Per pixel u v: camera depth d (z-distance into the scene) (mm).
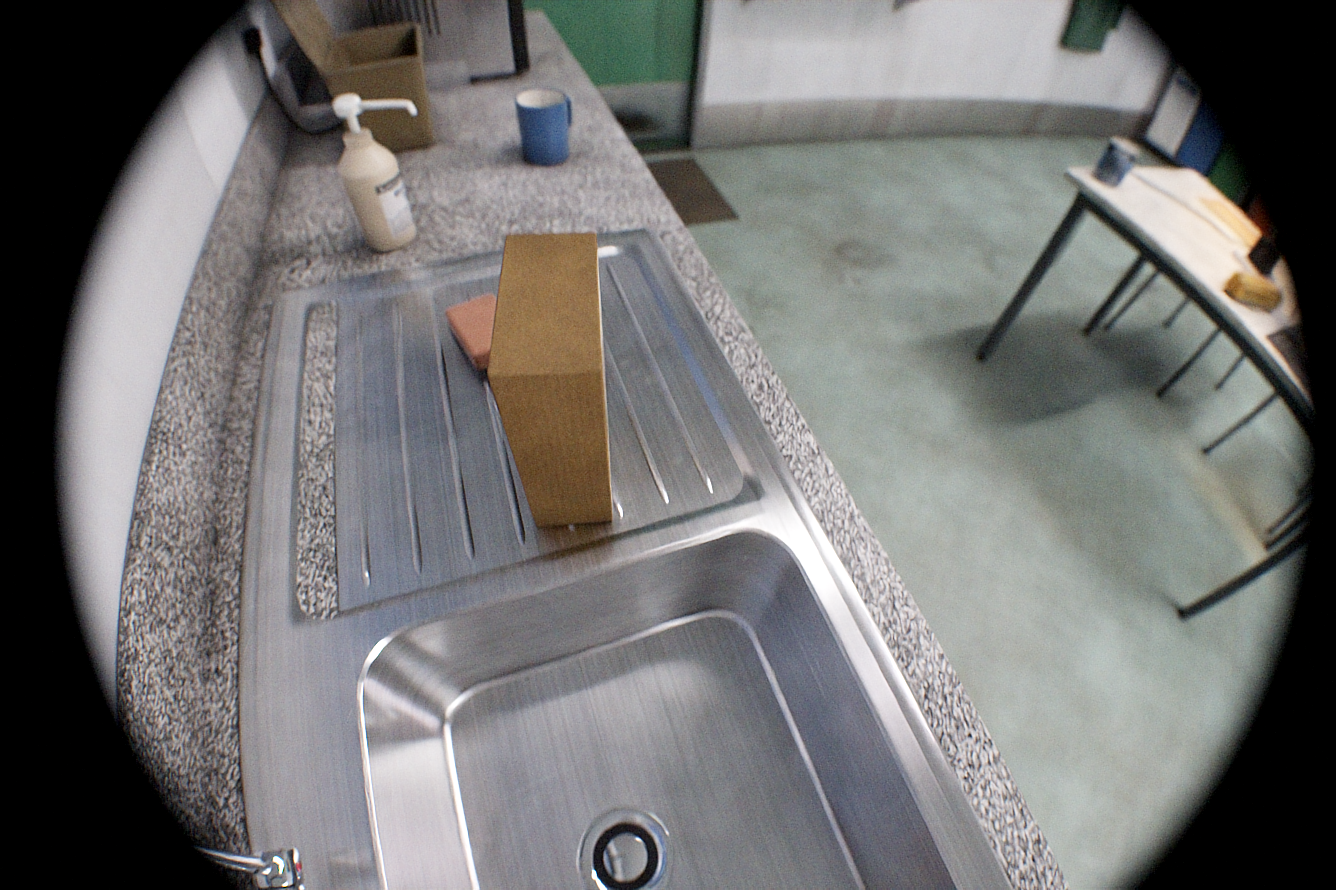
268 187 754
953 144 3128
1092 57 2997
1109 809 1130
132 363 401
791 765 538
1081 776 1178
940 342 2033
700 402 591
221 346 542
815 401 1810
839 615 457
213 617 411
